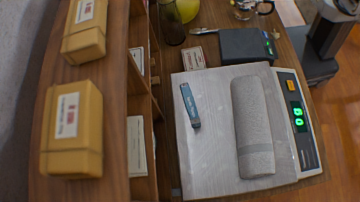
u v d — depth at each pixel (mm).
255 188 535
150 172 473
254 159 488
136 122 513
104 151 314
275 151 566
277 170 545
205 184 555
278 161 554
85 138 272
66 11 452
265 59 711
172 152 693
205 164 576
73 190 295
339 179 1237
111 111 338
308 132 619
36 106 360
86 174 267
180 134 615
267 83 645
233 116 618
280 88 661
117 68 368
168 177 650
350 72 1527
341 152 1306
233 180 551
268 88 638
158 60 813
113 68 369
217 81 665
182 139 609
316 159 586
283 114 603
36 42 569
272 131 588
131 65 438
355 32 1674
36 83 561
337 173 1256
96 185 295
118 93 349
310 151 593
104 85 358
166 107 754
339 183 1226
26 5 514
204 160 580
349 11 720
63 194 293
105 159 309
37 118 350
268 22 850
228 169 564
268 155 489
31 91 535
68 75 376
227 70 675
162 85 773
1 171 376
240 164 511
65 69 383
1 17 414
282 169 544
